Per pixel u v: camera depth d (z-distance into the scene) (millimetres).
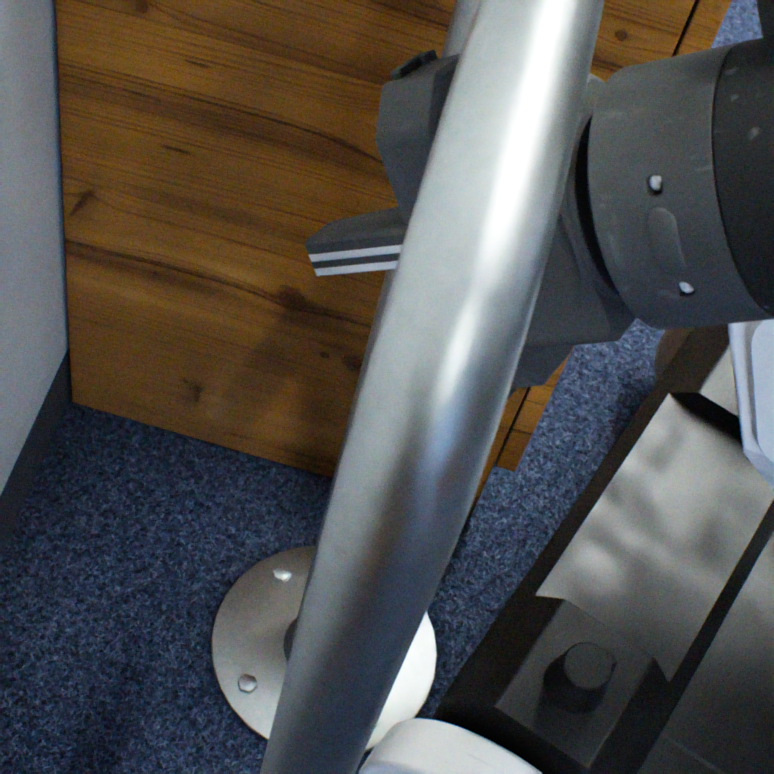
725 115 400
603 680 975
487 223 313
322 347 1157
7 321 1043
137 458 1300
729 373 1198
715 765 1036
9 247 994
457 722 1044
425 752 999
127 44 934
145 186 1047
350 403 1213
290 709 437
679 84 417
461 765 981
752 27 1808
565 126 333
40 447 1258
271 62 918
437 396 313
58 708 1152
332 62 906
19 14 868
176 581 1236
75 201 1080
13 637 1181
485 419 319
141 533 1257
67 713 1151
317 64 910
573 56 345
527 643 1028
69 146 1030
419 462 318
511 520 1327
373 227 514
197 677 1188
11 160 940
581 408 1415
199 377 1235
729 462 1170
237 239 1072
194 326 1176
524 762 984
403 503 324
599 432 1402
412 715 1192
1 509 1178
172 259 1110
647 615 1076
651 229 414
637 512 1128
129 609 1213
